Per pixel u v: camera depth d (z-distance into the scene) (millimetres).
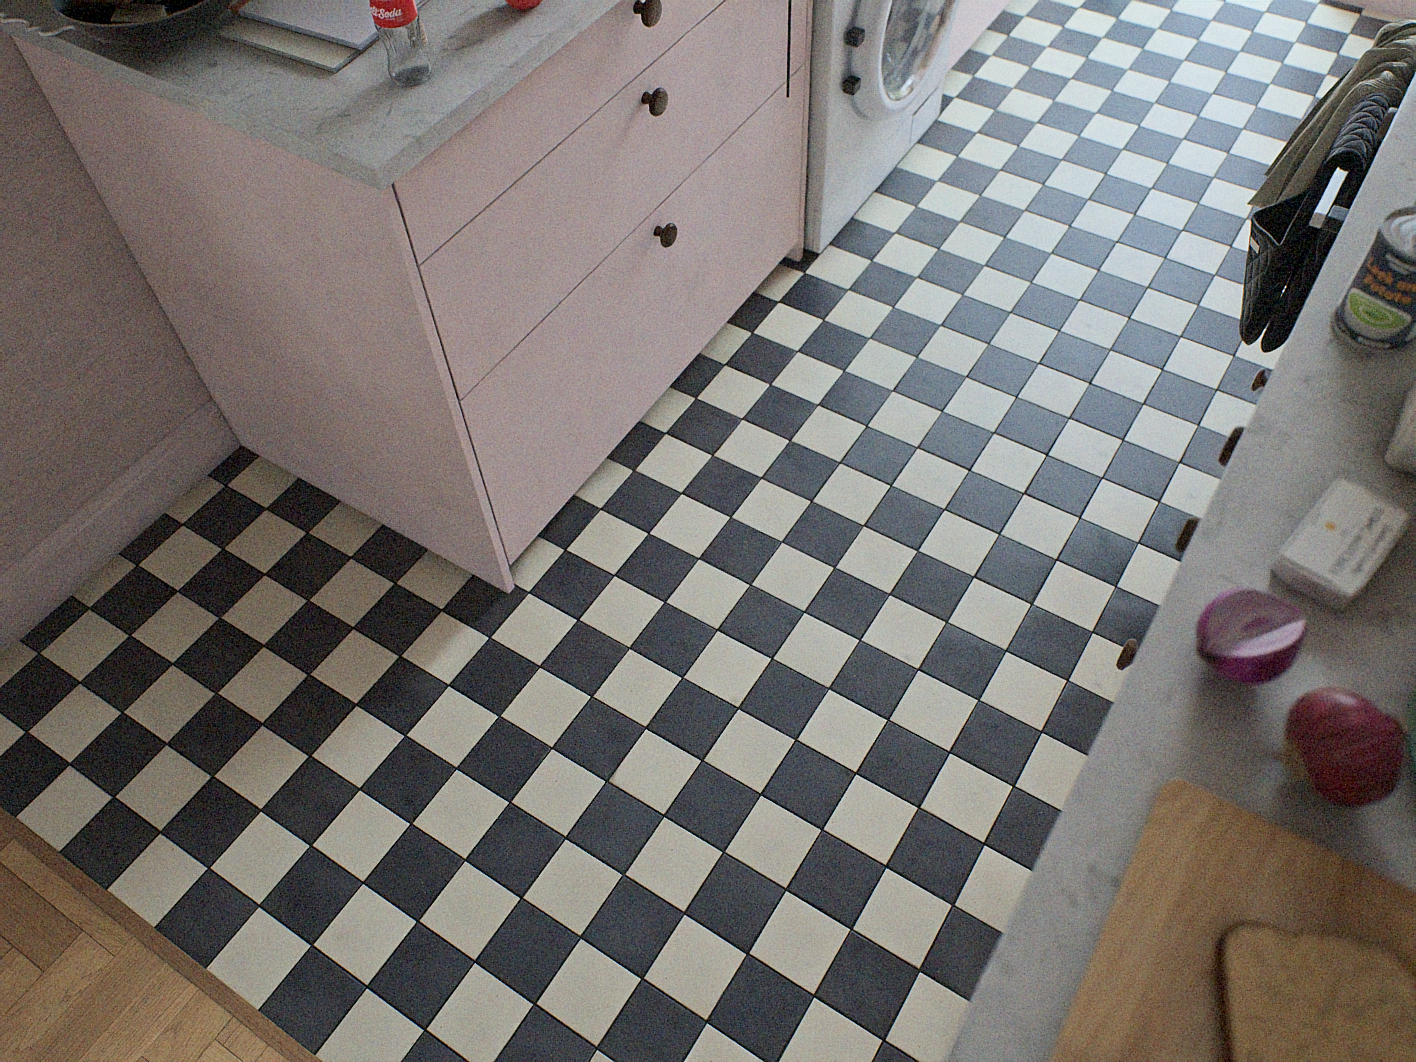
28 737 1881
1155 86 2864
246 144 1428
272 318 1750
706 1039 1566
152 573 2073
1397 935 728
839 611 1972
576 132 1613
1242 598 841
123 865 1744
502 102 1451
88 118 1618
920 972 1611
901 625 1951
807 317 2411
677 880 1700
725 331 2394
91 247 1811
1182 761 825
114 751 1860
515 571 2046
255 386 1987
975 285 2451
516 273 1632
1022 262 2490
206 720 1888
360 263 1480
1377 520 920
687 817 1758
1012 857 1703
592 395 1973
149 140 1563
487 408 1713
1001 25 3056
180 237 1728
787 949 1635
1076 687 1868
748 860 1714
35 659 1971
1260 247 1697
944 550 2040
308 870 1729
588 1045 1567
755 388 2293
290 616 2005
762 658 1922
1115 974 720
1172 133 2746
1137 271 2460
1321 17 3024
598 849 1733
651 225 1901
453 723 1869
